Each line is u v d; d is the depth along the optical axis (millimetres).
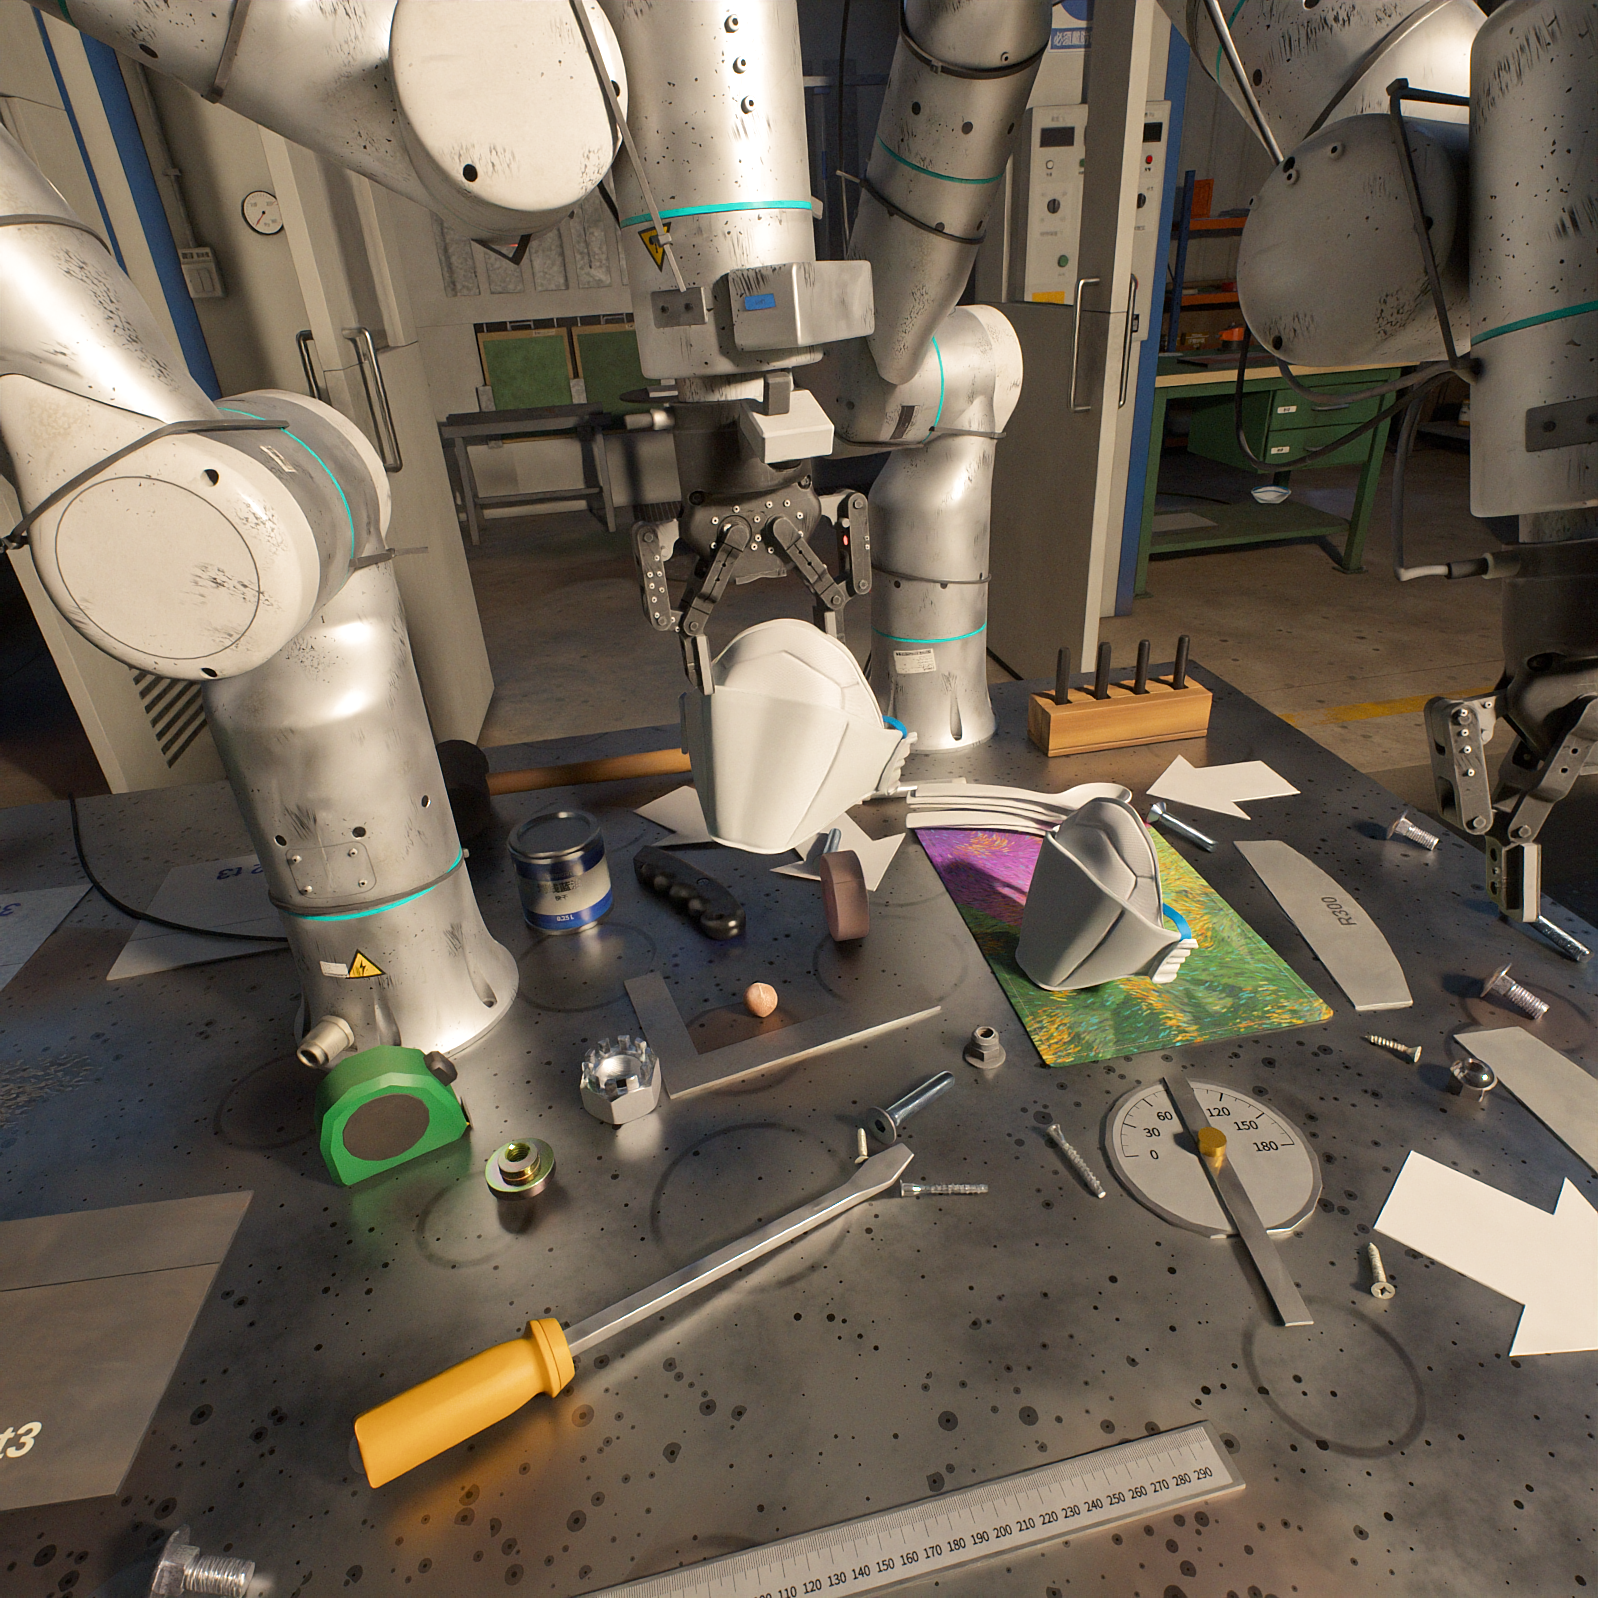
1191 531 4236
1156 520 4363
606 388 5838
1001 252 3023
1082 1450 452
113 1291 548
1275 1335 494
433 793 664
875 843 914
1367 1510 425
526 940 817
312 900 639
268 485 480
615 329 5707
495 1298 535
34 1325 533
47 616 2262
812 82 4763
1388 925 773
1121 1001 711
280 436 527
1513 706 432
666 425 541
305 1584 423
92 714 2379
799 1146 614
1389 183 418
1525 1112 607
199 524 463
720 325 491
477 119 430
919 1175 590
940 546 984
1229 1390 472
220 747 604
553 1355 474
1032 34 683
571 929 818
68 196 2578
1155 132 3033
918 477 972
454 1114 621
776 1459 456
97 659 2416
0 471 468
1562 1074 629
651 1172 603
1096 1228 553
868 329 541
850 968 763
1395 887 816
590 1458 461
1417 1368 476
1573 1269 515
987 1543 420
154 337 473
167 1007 766
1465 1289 510
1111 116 2341
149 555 467
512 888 886
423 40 414
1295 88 534
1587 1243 527
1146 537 4005
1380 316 435
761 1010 709
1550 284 376
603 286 5635
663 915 837
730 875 886
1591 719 419
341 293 2287
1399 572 432
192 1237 576
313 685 589
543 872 791
